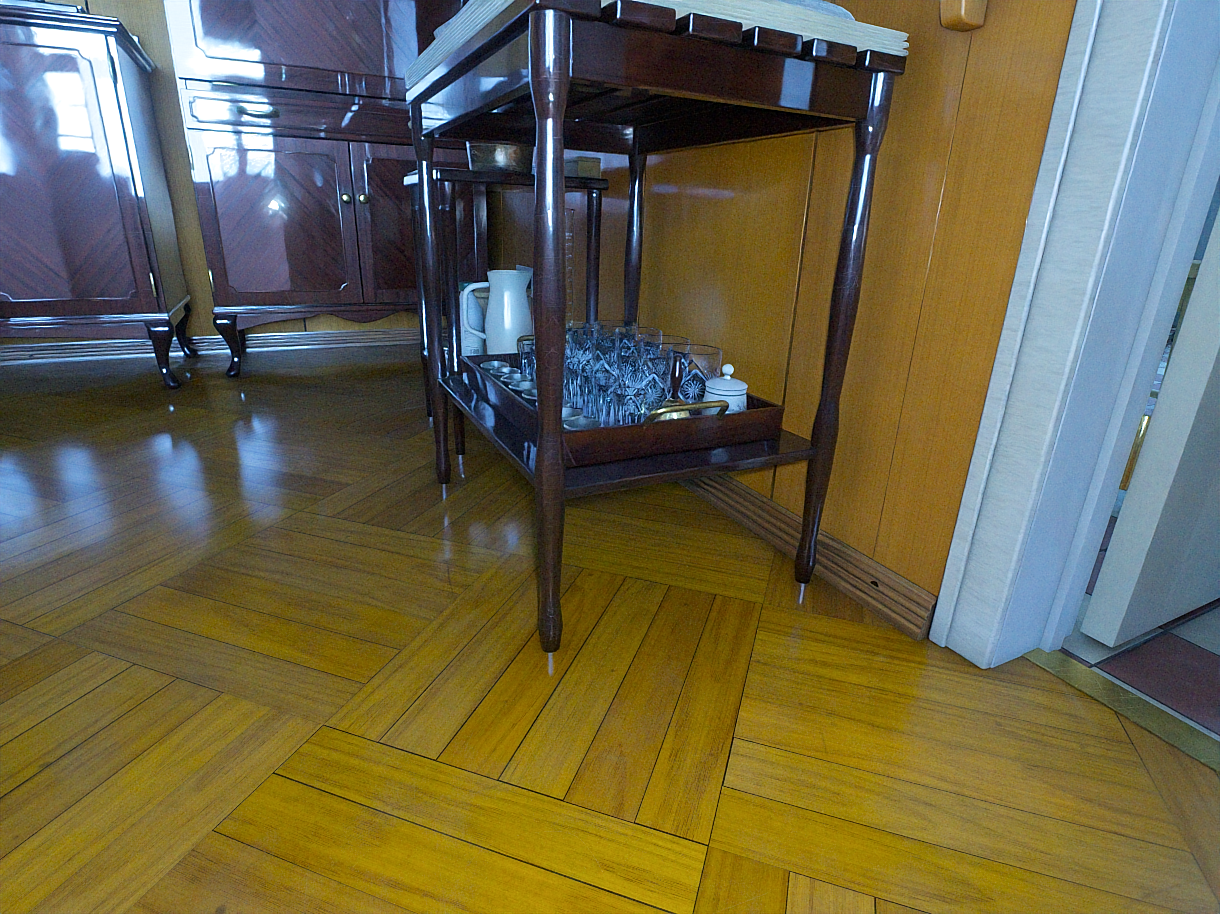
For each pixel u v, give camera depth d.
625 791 0.578
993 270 0.680
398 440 1.457
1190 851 0.535
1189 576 0.829
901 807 0.571
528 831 0.537
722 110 0.949
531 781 0.585
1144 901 0.493
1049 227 0.623
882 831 0.547
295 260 1.923
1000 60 0.644
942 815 0.564
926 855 0.527
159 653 0.733
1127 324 0.648
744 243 1.038
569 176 1.283
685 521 1.110
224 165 1.771
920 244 0.754
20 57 1.454
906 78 0.741
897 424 0.817
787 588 0.915
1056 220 0.620
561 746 0.626
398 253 2.043
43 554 0.931
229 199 1.801
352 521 1.067
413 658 0.743
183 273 2.146
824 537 0.955
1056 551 0.736
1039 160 0.624
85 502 1.099
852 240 0.763
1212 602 0.913
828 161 0.861
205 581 0.880
